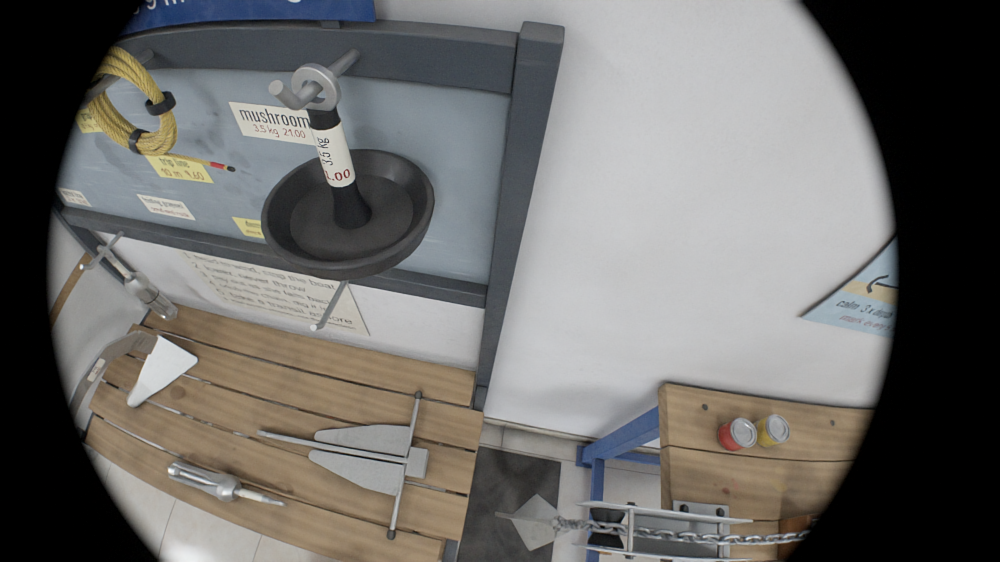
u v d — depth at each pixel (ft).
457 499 2.964
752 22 0.949
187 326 3.745
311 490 2.946
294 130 1.561
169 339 3.648
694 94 1.181
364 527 2.810
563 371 3.342
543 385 3.742
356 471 3.010
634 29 1.063
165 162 1.894
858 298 1.722
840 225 1.438
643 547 2.311
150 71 1.398
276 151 1.687
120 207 2.408
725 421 2.830
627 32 1.075
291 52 1.172
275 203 1.318
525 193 1.480
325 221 1.357
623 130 1.355
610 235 1.820
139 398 3.184
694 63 1.099
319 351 3.661
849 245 1.509
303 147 1.637
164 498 4.548
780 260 1.700
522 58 1.053
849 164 1.202
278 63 1.214
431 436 3.247
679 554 2.275
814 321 1.970
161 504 4.492
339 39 1.112
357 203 1.300
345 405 3.372
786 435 2.565
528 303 2.498
